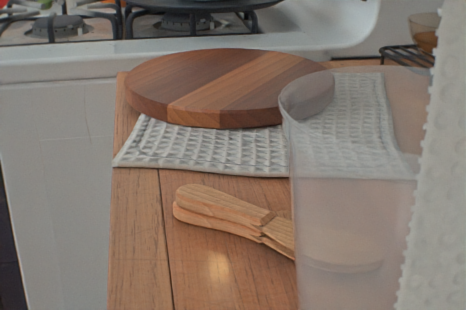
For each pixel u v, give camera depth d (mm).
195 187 470
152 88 668
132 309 371
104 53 829
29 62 806
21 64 805
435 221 110
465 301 122
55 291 958
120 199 497
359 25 900
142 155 560
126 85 681
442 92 99
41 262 932
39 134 848
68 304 971
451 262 116
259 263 416
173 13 997
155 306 374
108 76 833
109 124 860
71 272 947
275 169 532
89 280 959
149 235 448
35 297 956
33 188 880
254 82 688
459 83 99
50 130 849
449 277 117
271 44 870
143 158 554
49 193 887
